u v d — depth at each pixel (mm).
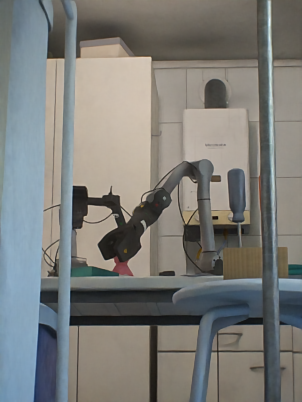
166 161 5770
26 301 1376
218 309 1919
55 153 5209
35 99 1437
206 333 1889
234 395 4939
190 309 2058
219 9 5250
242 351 4996
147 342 4962
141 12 5290
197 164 3919
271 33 1822
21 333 1349
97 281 3395
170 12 5288
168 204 3805
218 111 5603
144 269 5045
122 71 5289
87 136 5219
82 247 5089
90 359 4960
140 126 5215
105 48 5385
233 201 1978
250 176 5721
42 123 1467
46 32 1505
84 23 5420
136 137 5203
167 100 5852
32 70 1414
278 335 1699
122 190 5144
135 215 3731
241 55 5814
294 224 5644
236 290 1866
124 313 3869
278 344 1696
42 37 1475
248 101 5822
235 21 5386
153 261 5293
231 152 5546
